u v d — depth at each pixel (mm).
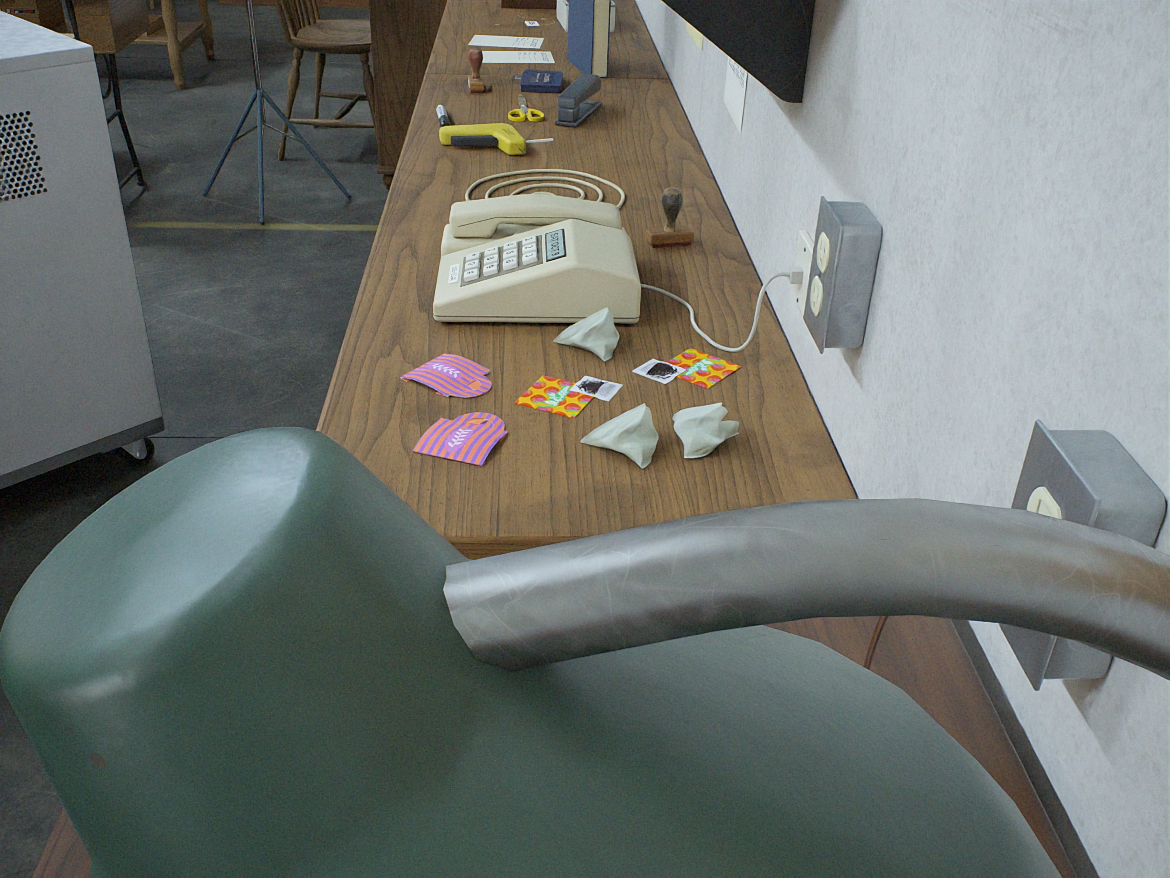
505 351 1156
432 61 2214
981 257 703
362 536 102
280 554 96
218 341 3126
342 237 3818
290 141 4716
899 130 857
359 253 3703
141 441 2544
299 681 95
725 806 113
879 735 138
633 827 107
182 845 97
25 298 2187
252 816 96
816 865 114
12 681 97
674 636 109
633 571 107
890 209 877
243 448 114
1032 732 631
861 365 951
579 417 1046
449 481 947
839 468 986
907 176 839
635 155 1739
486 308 1190
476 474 958
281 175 4342
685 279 1332
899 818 126
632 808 108
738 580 106
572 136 1813
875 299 914
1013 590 108
